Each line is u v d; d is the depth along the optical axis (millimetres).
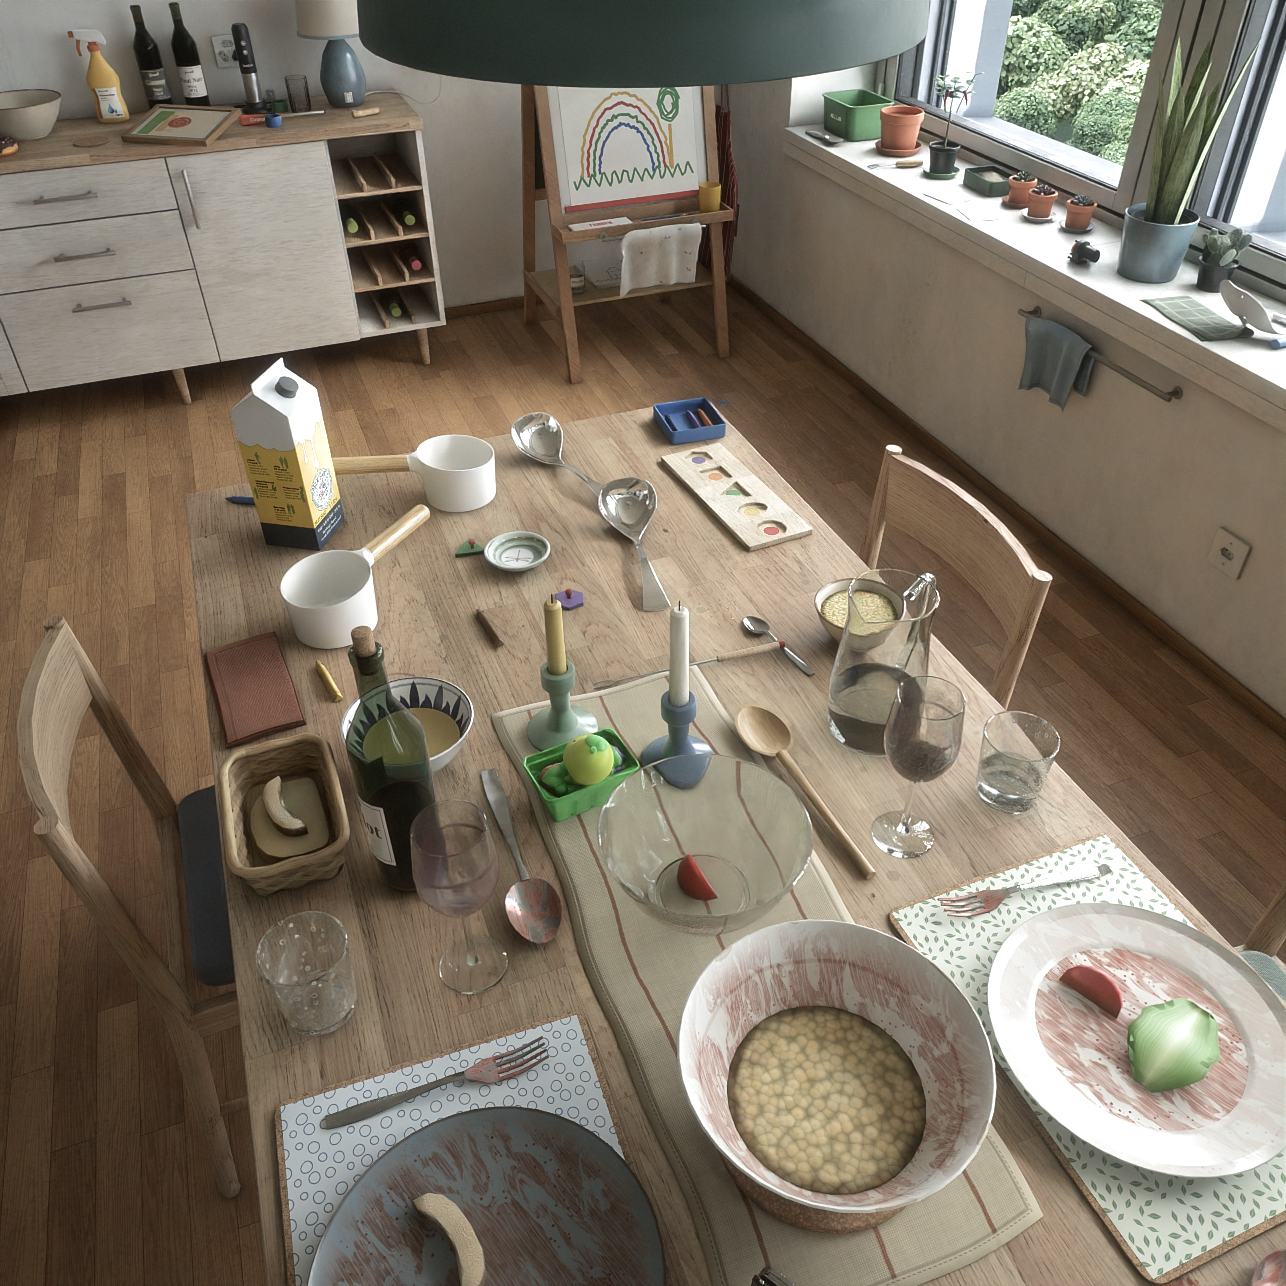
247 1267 1543
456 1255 824
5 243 3143
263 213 3344
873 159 3405
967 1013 888
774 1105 893
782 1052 930
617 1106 942
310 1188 886
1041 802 1211
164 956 1950
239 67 3480
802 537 1633
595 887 1125
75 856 1162
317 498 1590
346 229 3616
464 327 4139
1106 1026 982
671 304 4293
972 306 3018
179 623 2715
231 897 1122
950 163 3216
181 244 3312
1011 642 1523
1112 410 2611
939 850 1160
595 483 1722
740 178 4155
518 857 1139
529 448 1826
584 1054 975
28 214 3122
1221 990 1004
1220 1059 956
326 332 3629
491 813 1208
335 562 1485
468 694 1364
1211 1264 837
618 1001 1020
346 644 1439
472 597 1524
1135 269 2565
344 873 1144
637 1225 844
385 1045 989
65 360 3387
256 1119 936
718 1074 908
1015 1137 917
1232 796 2222
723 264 3767
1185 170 2426
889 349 3463
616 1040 991
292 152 3274
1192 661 2543
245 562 1598
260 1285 1524
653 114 3497
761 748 1271
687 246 3553
